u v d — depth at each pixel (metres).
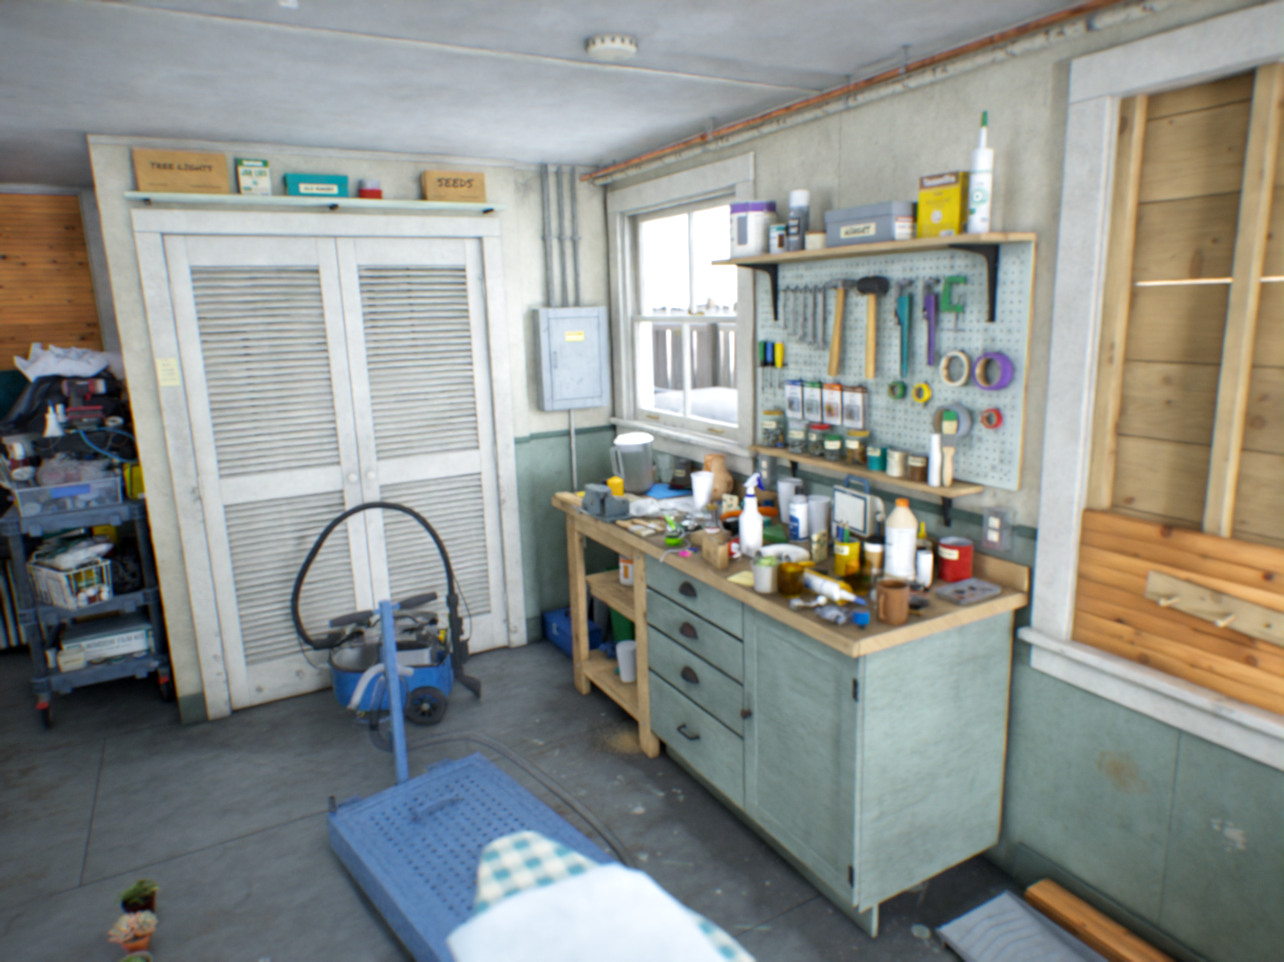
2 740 3.455
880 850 2.205
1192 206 1.863
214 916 2.407
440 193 3.581
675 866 2.555
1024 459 2.250
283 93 2.547
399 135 3.210
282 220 3.383
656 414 4.075
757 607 2.316
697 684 2.771
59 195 4.199
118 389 3.844
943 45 2.259
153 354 3.242
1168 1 1.721
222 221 3.280
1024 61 2.105
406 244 3.659
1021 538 2.290
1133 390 2.030
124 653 3.757
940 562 2.394
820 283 2.838
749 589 2.363
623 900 1.180
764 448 3.062
